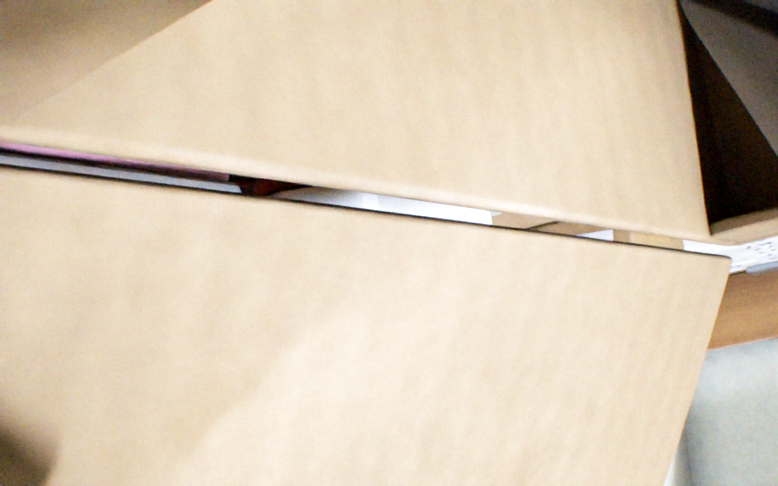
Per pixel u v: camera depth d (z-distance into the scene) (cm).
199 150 11.7
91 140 10.6
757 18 6.1
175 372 12.4
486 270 16.7
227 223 12.4
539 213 17.5
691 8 7.5
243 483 13.8
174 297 12.1
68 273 10.9
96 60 8.5
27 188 10.2
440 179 15.3
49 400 11.1
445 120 15.7
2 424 10.7
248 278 12.9
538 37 18.7
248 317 13.1
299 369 14.1
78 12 7.5
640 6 22.9
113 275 11.3
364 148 14.1
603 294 19.9
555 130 18.4
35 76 8.6
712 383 100.8
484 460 18.3
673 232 21.5
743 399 98.6
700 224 22.7
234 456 13.6
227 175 31.0
